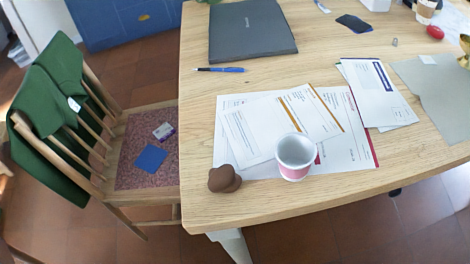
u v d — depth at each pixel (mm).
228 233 535
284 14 794
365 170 455
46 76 618
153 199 809
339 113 536
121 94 1831
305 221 1162
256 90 601
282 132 523
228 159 503
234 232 535
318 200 436
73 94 737
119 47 2252
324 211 1177
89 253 1157
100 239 1202
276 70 634
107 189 842
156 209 1279
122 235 1209
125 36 2211
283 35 688
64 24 2313
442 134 471
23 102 516
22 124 524
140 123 997
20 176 1510
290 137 449
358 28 713
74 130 835
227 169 443
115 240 1195
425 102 519
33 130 596
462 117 488
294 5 828
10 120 507
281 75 622
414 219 1070
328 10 779
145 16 2085
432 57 618
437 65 598
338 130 510
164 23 2195
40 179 618
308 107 552
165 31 2277
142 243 1178
